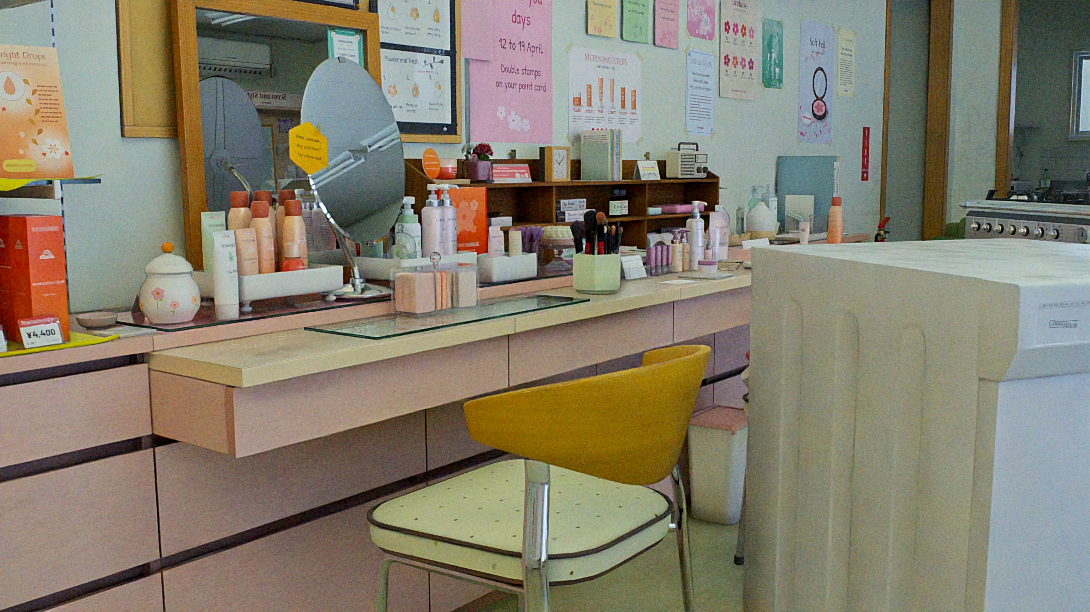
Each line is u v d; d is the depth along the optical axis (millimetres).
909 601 1494
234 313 1775
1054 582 1384
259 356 1592
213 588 1775
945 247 1820
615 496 1799
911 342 1466
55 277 1554
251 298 1834
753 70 3983
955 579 1396
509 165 2722
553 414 1495
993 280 1304
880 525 1545
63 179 1578
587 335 2231
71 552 1563
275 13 2153
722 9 3754
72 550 1564
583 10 3094
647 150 3436
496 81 2804
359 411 1721
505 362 2016
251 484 1824
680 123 3591
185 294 1707
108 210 1935
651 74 3420
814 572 1715
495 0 2774
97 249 1923
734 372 3374
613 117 3260
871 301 1542
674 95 3546
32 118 1608
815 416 1693
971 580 1367
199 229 2030
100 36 1893
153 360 1638
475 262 2304
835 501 1656
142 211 2004
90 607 1594
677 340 2539
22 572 1503
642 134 3404
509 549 1584
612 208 3117
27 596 1512
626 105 3313
